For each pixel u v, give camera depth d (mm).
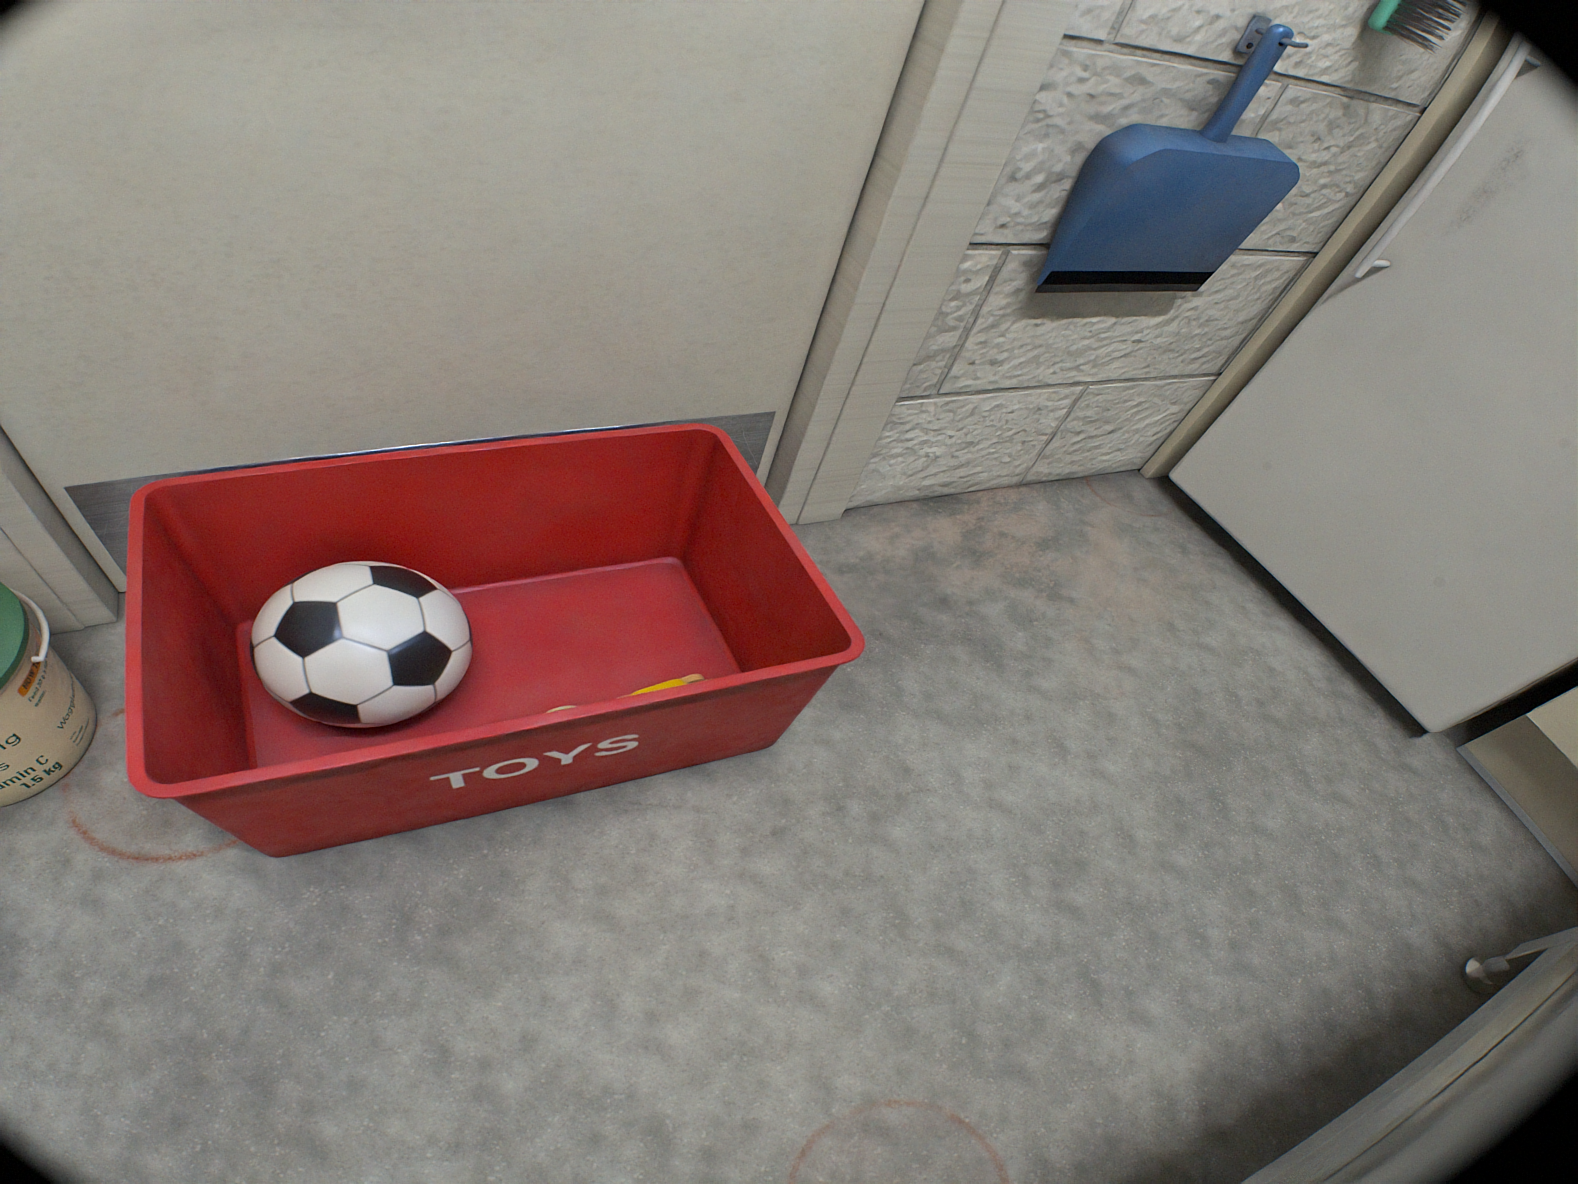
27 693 641
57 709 689
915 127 653
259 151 541
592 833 779
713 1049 663
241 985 636
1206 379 1149
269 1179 539
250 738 783
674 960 710
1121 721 967
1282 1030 732
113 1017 598
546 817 783
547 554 949
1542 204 716
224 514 746
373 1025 634
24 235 526
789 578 775
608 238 700
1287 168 755
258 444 766
